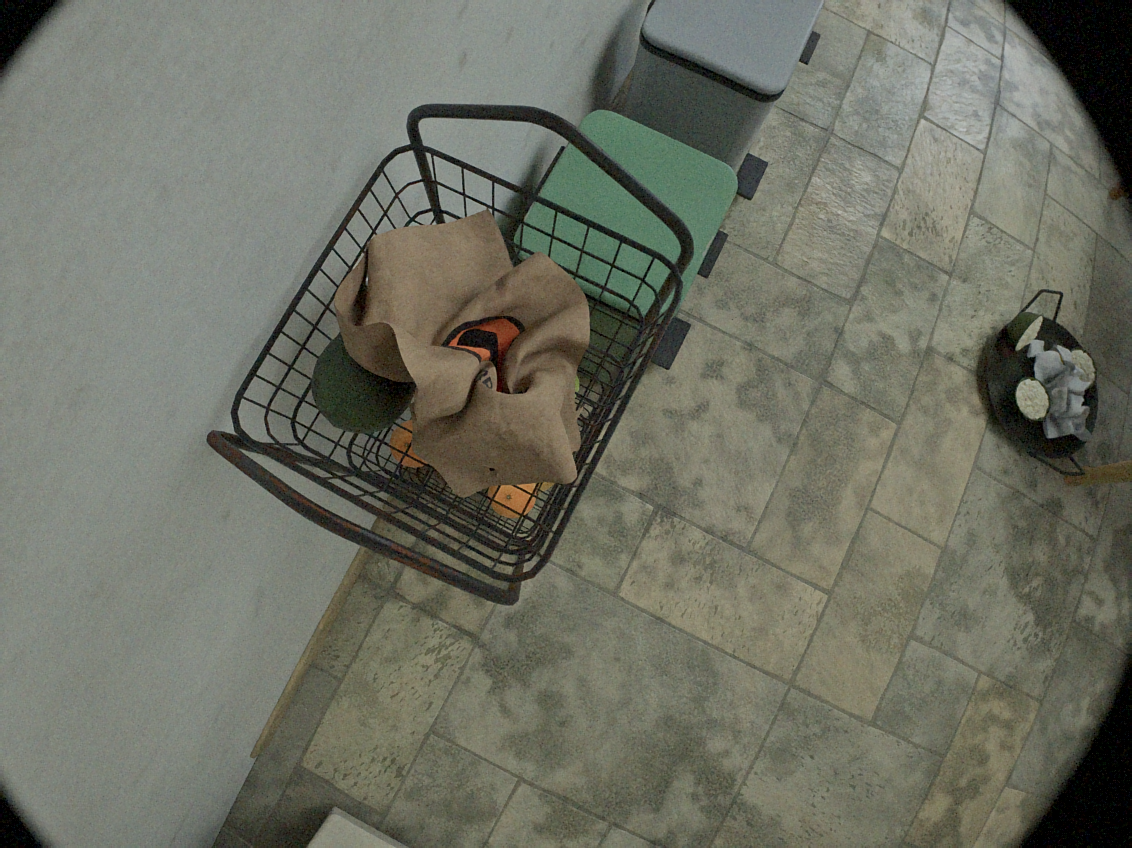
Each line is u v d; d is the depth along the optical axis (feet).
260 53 1.145
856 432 4.405
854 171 4.777
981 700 4.062
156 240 1.152
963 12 5.142
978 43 5.067
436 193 1.855
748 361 4.496
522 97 2.732
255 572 2.509
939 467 4.361
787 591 4.214
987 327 4.551
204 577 2.070
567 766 4.020
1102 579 4.198
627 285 2.880
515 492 2.569
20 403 1.001
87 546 1.371
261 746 3.841
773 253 4.645
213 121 1.130
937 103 4.914
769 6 3.178
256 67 1.157
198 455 1.687
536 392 1.458
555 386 1.515
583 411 4.434
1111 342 4.541
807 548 4.265
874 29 5.050
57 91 0.773
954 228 4.697
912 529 4.284
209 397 1.608
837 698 4.085
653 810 3.964
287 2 1.130
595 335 3.446
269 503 2.322
